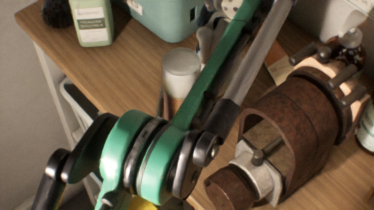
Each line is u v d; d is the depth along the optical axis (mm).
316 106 632
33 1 1052
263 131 701
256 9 473
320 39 915
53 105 1309
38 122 1309
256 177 670
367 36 820
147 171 373
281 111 622
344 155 774
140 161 378
